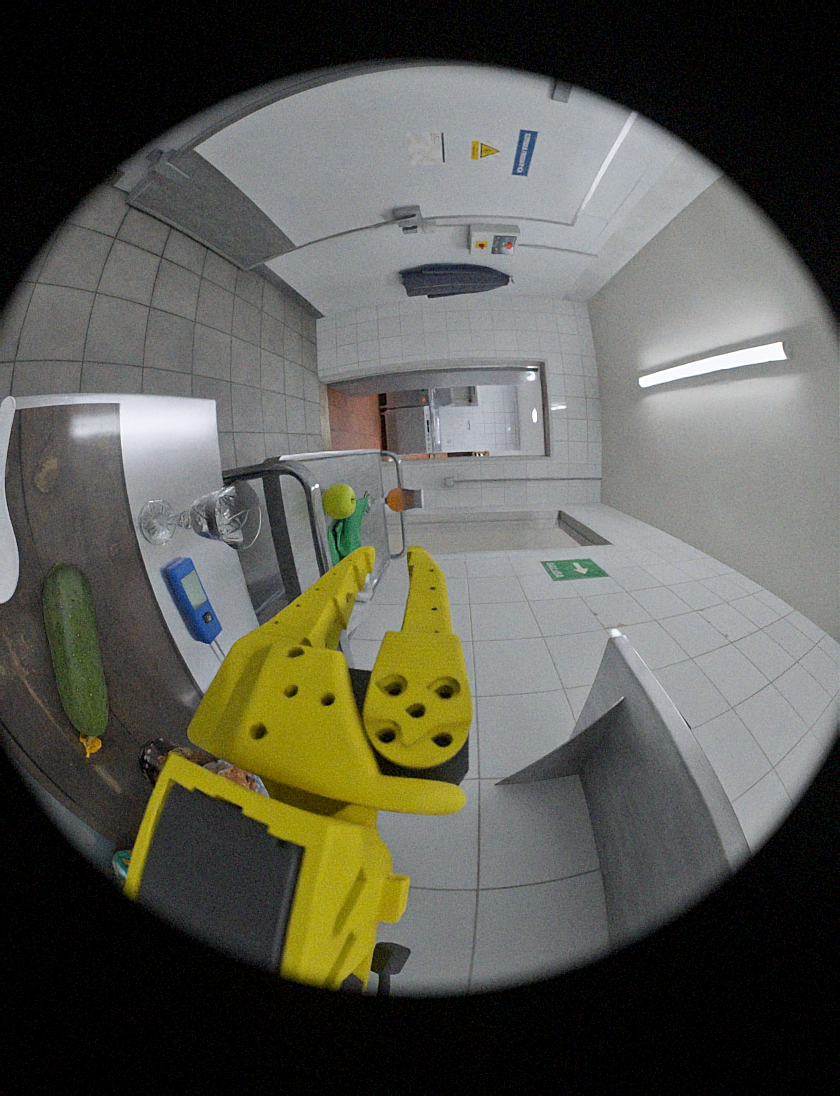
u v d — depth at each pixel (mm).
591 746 283
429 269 1450
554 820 240
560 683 534
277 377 1680
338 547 671
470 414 5017
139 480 190
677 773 116
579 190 503
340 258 1278
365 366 2235
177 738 178
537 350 2015
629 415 1646
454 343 2095
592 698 334
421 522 2303
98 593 135
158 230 382
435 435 4821
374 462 1047
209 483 295
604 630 680
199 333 915
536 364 2146
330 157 399
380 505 1120
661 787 126
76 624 89
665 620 640
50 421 78
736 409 660
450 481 2386
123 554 169
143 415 184
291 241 919
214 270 845
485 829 253
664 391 1186
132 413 169
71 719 61
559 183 499
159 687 181
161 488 220
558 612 813
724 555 848
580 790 278
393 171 537
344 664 56
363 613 752
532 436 4181
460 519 2258
